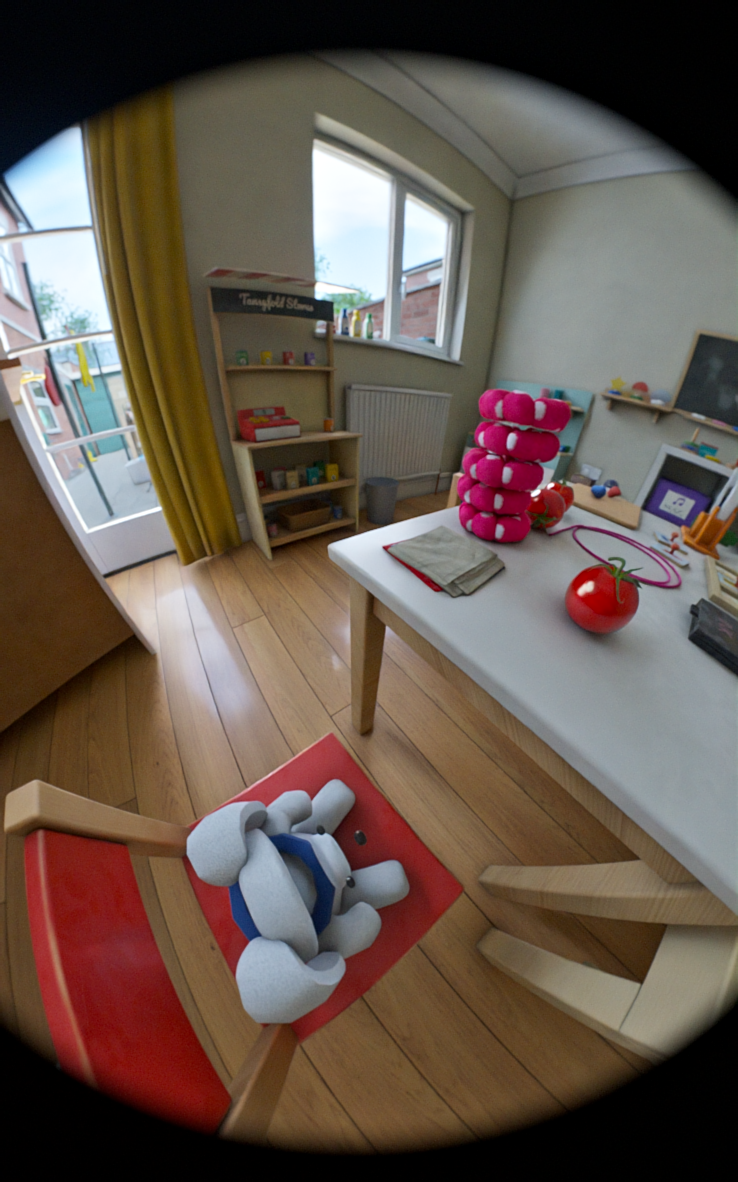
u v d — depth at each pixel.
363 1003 0.254
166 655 0.836
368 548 0.321
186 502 1.081
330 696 0.751
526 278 1.211
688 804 0.098
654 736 0.135
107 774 0.521
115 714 0.651
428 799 0.543
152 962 0.096
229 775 0.568
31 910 0.064
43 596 0.502
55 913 0.070
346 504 1.530
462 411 1.907
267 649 0.879
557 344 1.324
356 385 1.246
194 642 0.888
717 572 0.311
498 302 1.437
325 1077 0.157
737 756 0.110
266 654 0.862
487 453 0.316
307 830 0.253
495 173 0.753
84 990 0.051
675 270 0.604
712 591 0.262
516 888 0.293
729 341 0.596
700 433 0.925
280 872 0.122
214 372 0.931
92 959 0.067
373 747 0.640
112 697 0.691
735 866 0.064
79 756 0.540
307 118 0.378
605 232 0.723
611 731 0.143
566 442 1.584
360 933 0.154
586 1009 0.102
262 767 0.590
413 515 1.810
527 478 0.274
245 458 1.016
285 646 0.890
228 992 0.249
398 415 1.513
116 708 0.666
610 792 0.123
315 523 1.428
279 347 1.011
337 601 1.080
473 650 0.201
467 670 0.202
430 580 0.266
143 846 0.182
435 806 0.530
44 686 0.547
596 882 0.180
